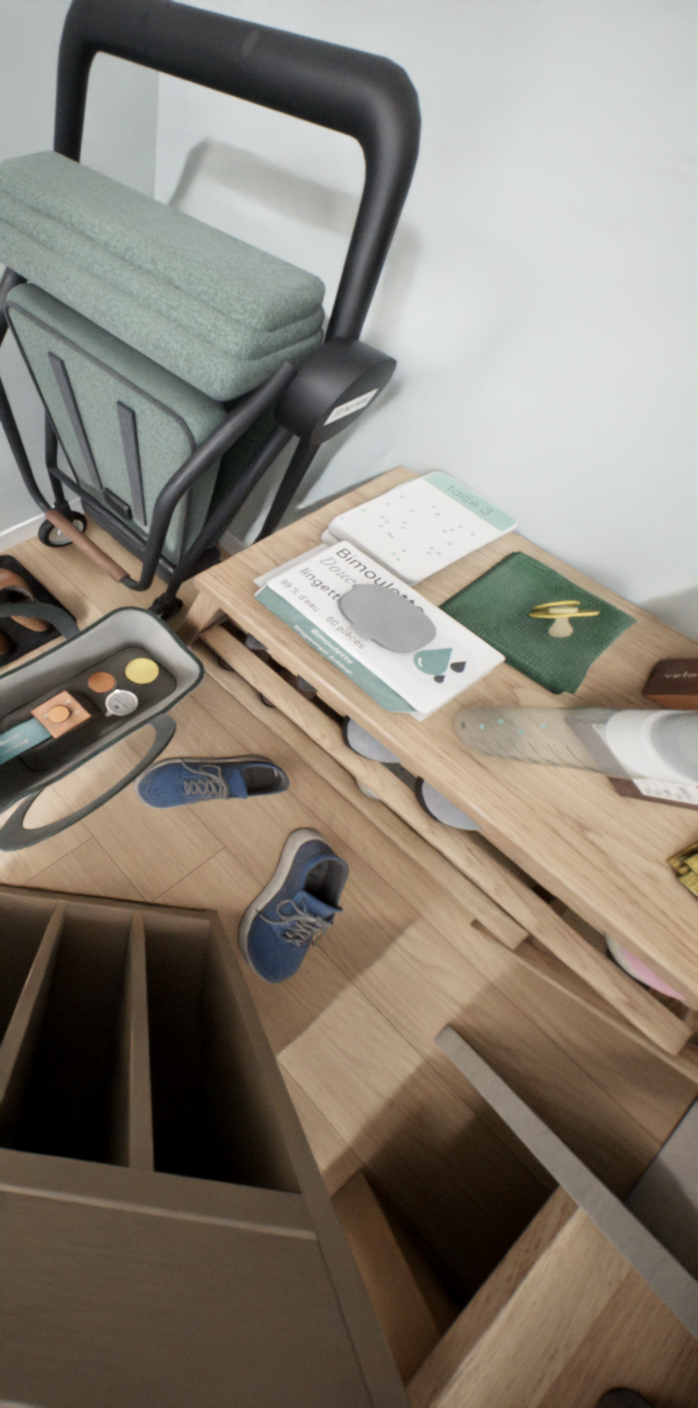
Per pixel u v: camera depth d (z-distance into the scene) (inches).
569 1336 13.55
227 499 15.13
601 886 10.45
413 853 23.32
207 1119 17.81
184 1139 19.43
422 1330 14.93
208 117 13.39
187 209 16.18
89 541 24.59
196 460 11.60
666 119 7.86
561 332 10.99
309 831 25.68
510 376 12.48
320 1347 7.83
